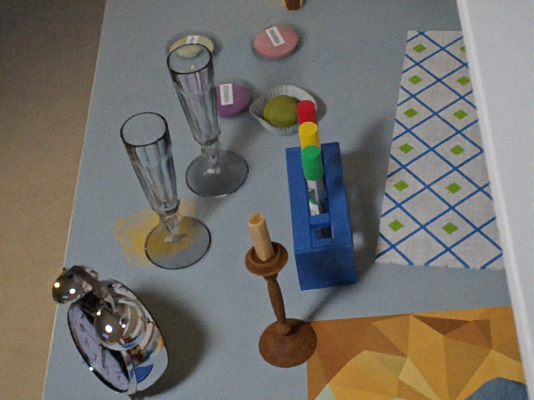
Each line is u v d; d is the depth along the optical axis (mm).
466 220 1174
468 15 505
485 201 1188
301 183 1161
